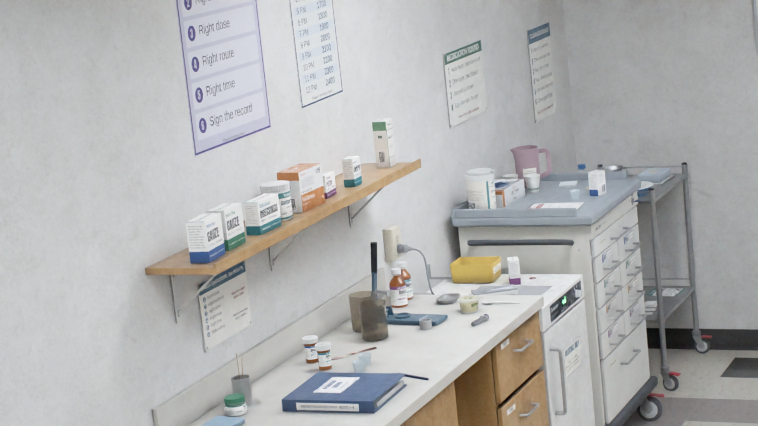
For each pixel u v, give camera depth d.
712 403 7.837
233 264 5.149
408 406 5.289
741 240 8.454
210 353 5.492
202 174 5.464
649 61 8.443
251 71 5.750
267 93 5.849
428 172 7.048
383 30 6.680
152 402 5.188
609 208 7.122
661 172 8.267
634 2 8.409
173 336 5.298
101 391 4.950
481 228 7.142
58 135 4.782
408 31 6.890
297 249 6.026
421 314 6.227
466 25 7.431
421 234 6.976
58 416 4.764
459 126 7.346
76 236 4.851
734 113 8.334
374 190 6.027
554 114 8.417
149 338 5.178
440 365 5.657
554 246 7.033
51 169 4.751
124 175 5.070
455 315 6.229
